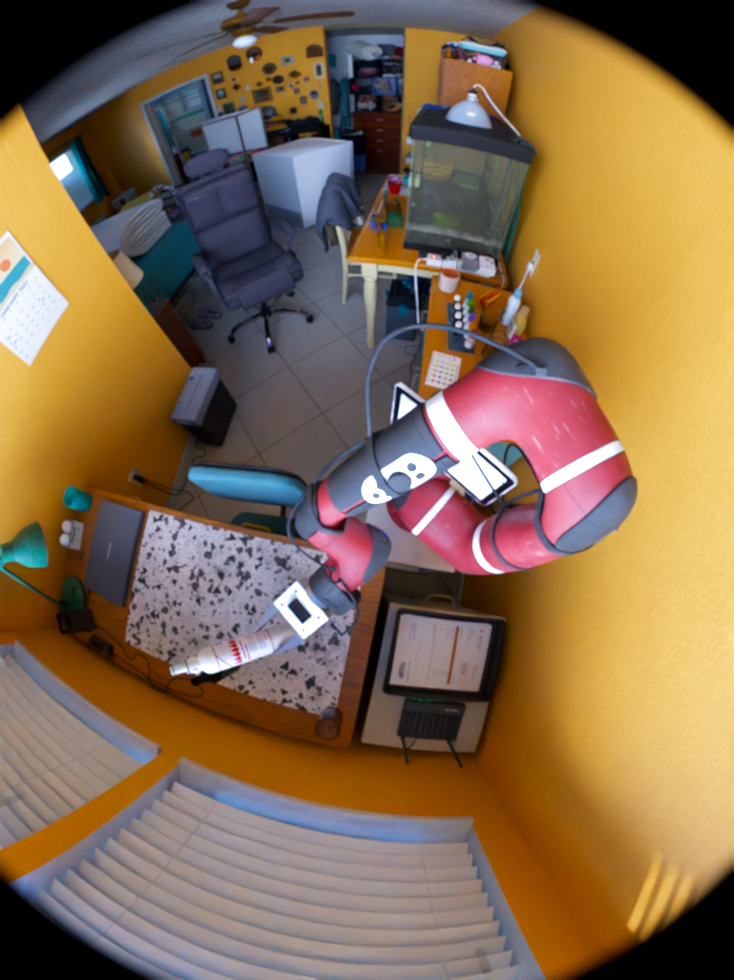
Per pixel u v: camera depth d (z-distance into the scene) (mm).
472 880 273
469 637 863
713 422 255
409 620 882
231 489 887
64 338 714
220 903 164
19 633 623
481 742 784
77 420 898
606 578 489
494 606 1038
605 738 333
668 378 352
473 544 552
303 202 2085
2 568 498
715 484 253
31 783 183
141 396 1251
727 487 229
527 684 666
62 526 834
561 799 346
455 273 1025
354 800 540
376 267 1293
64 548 909
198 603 849
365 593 854
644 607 365
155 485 1503
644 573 385
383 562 579
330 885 274
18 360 543
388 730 801
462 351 987
